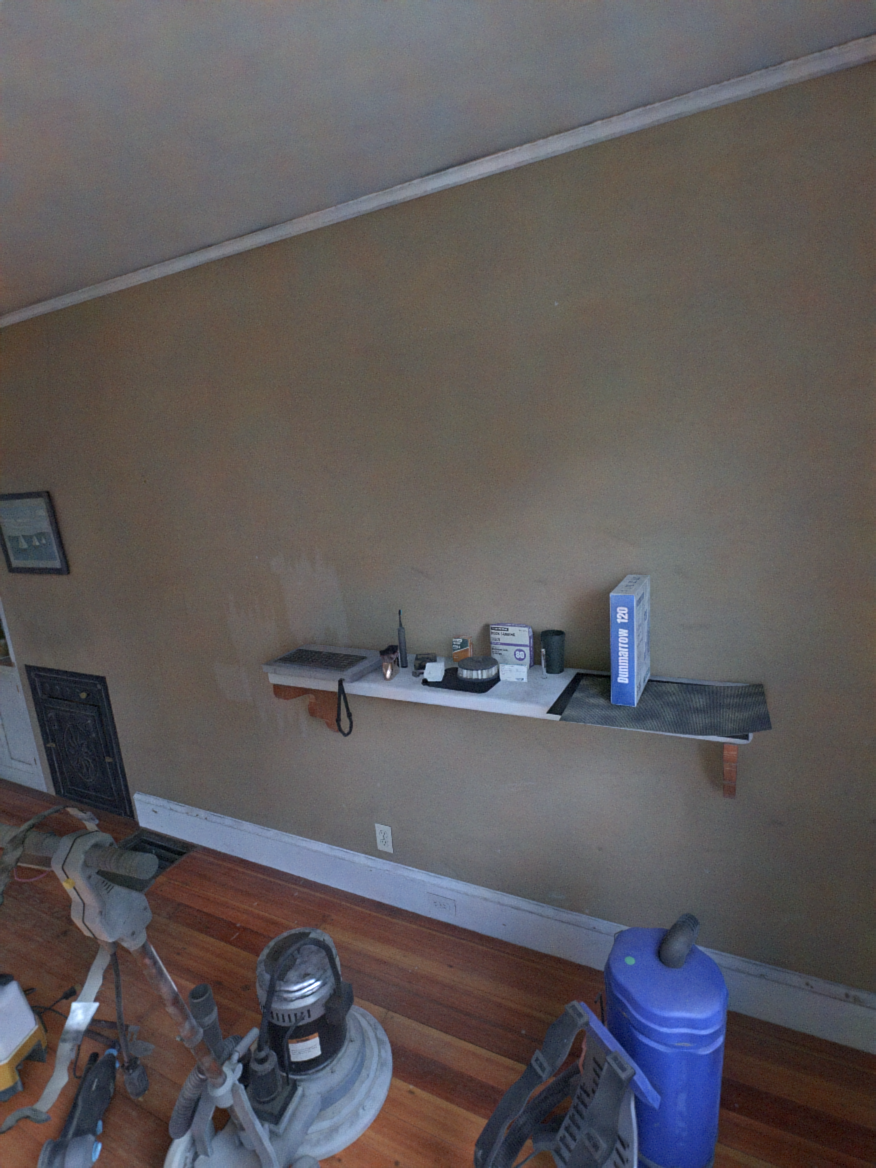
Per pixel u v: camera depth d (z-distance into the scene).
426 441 1.876
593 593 1.746
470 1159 1.487
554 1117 1.517
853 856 1.588
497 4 1.062
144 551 2.597
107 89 1.206
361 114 1.368
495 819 2.083
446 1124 1.571
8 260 2.054
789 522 1.482
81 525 2.756
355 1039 1.682
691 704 1.493
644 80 1.320
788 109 1.303
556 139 1.506
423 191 1.690
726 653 1.618
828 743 1.554
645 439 1.588
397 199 1.729
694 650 1.654
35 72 1.138
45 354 2.601
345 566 2.127
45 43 1.066
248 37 1.095
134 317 2.315
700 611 1.624
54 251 2.011
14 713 3.449
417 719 2.137
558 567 1.776
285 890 2.508
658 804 1.802
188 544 2.463
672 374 1.524
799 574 1.497
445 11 1.069
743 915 1.760
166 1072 1.768
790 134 1.311
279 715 2.449
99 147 1.413
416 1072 1.714
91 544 2.754
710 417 1.508
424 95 1.315
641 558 1.662
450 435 1.835
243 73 1.193
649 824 1.829
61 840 1.010
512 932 2.134
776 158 1.332
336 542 2.121
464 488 1.854
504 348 1.701
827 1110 1.529
